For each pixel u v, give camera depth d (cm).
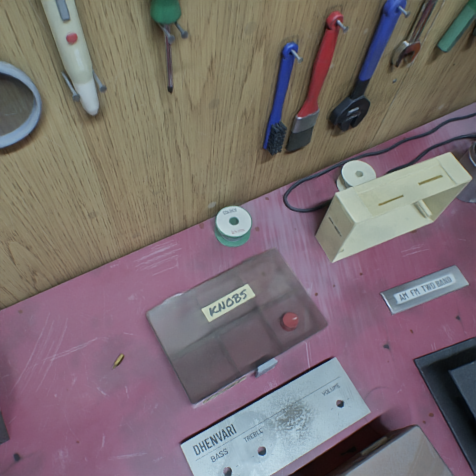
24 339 57.2
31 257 53.2
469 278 65.9
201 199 62.3
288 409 53.8
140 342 58.0
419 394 57.3
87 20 33.1
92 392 54.7
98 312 59.5
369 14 48.6
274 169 66.0
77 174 45.7
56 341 57.3
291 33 44.9
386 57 57.1
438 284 64.5
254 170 63.3
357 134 70.5
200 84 44.2
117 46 36.1
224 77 45.2
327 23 45.6
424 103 73.7
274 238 66.8
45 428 52.4
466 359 59.6
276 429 52.7
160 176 53.2
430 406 56.7
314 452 53.2
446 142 77.7
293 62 47.5
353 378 57.7
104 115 41.2
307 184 72.0
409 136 78.5
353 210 56.5
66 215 50.2
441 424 55.8
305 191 71.3
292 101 54.4
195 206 63.1
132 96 41.1
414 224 69.4
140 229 60.6
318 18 45.1
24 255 52.2
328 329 60.6
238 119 51.9
